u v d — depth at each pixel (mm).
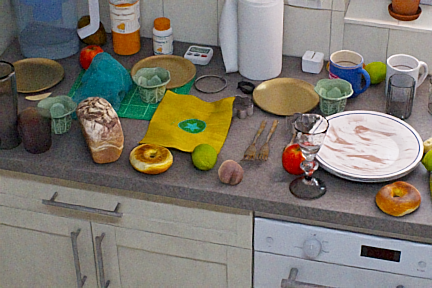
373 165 2235
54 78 2573
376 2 2613
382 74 2513
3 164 2307
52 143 2338
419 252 2176
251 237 2284
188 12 2668
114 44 2656
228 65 2569
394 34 2546
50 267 2534
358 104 2468
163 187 2218
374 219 2117
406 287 2250
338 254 2239
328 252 2243
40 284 2584
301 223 2228
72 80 2566
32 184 2380
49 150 2315
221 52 2677
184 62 2618
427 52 2550
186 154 2300
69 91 2517
